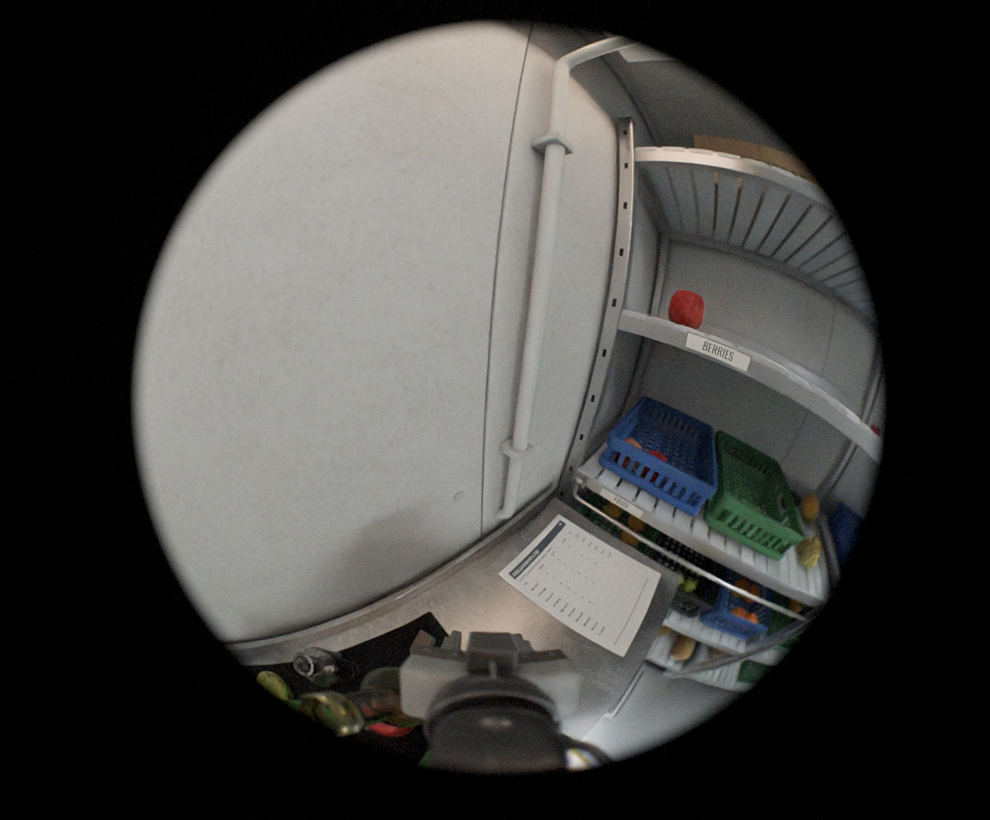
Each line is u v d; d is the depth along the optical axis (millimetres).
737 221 242
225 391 67
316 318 107
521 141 134
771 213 127
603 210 276
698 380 623
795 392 151
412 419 196
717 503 318
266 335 83
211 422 59
